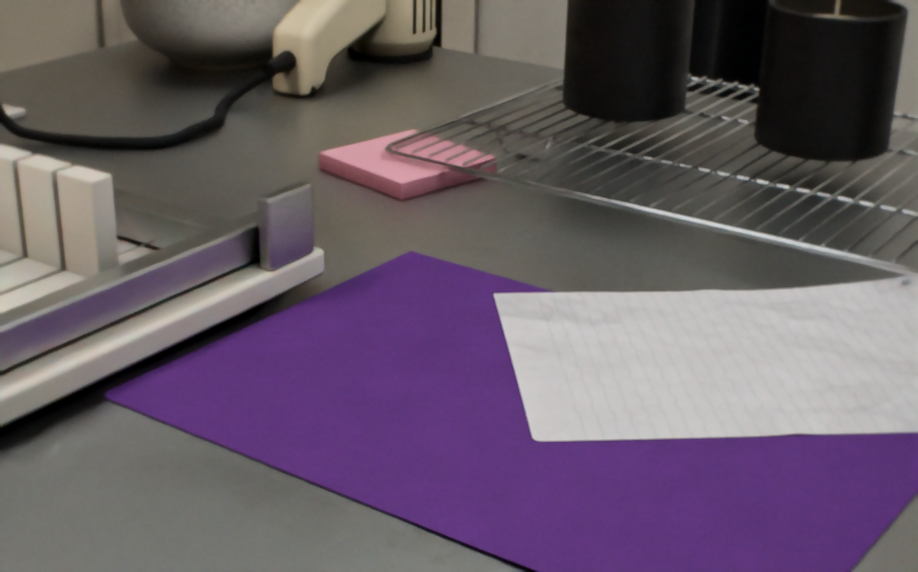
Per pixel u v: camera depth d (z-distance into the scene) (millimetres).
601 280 718
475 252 750
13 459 544
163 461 545
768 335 659
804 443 566
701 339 653
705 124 976
